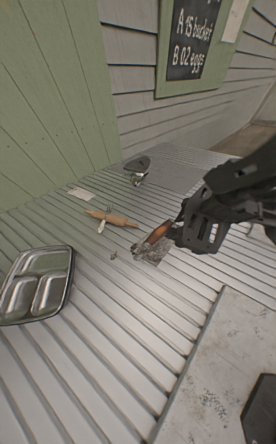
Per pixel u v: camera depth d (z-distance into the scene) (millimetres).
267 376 226
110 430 205
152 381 241
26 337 279
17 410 222
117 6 516
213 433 195
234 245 422
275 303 316
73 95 537
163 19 640
